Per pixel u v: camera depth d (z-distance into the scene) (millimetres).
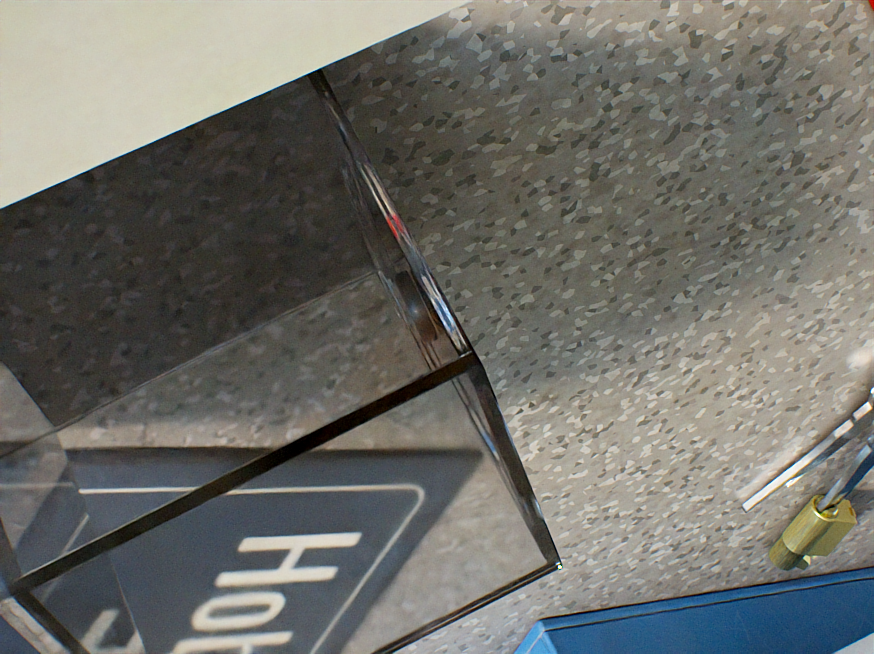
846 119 427
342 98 355
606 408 482
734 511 557
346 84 353
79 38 185
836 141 432
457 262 409
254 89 200
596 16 366
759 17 387
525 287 426
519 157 390
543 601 551
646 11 371
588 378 467
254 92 200
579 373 464
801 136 425
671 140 406
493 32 358
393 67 354
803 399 521
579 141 394
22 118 190
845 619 608
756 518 567
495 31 358
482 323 430
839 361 513
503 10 355
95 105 192
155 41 189
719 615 587
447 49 357
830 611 608
